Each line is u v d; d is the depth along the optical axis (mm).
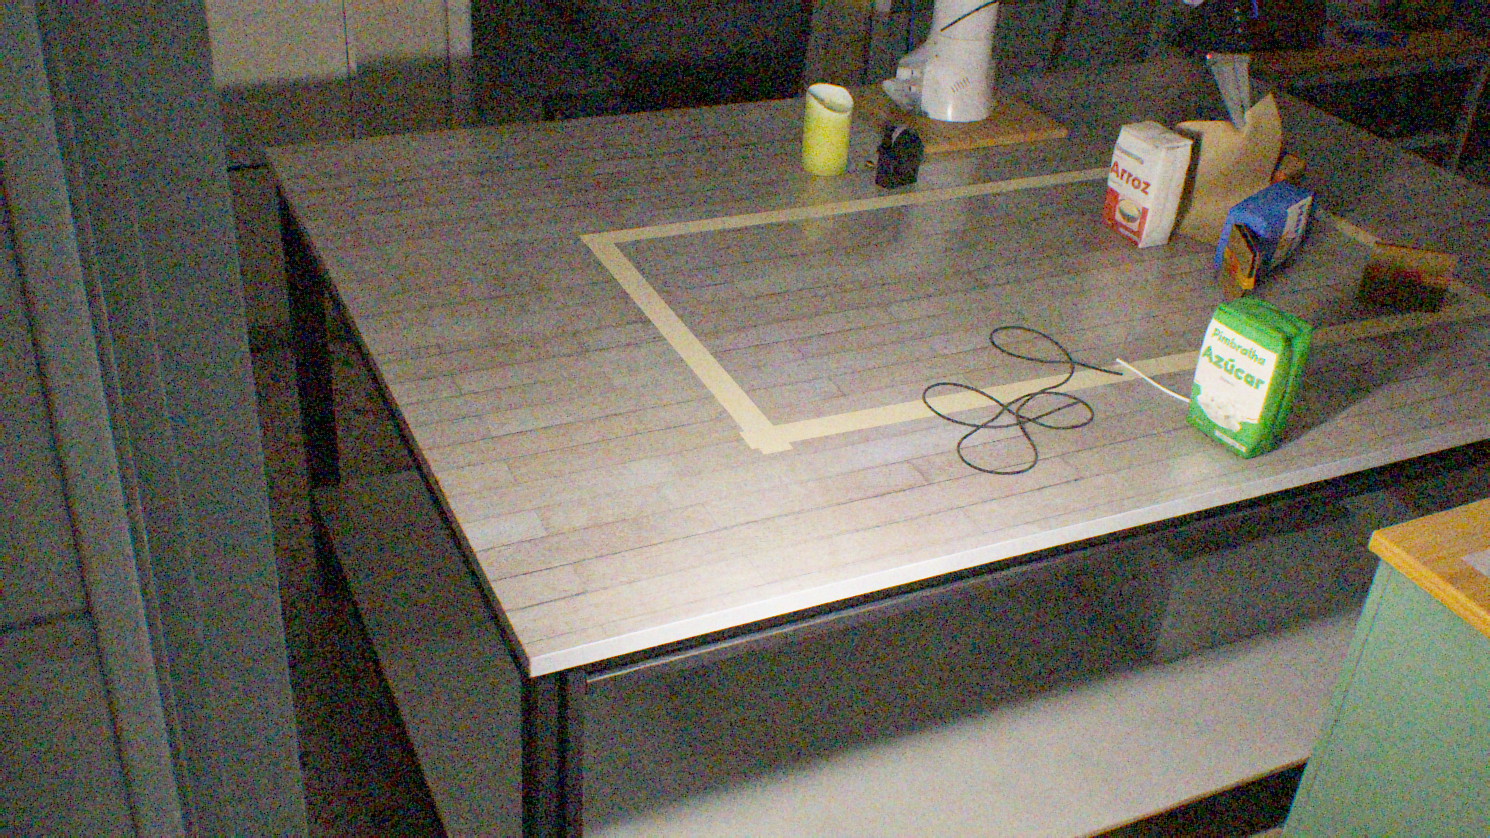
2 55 314
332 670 2577
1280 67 4374
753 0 3366
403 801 2335
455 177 2298
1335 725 1782
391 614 2348
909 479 1666
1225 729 2258
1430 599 1620
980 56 2583
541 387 1781
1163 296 2113
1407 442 1813
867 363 1888
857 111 2679
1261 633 2463
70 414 361
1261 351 1690
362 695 2530
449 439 1670
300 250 2404
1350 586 2592
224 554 532
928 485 1659
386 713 2497
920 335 1963
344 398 3333
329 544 2561
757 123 2592
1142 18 4535
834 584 1496
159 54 437
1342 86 5033
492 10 5843
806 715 2217
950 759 2161
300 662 2589
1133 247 2251
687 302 1997
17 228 334
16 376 353
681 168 2395
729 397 1791
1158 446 1765
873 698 2259
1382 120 4873
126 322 395
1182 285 2149
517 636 1395
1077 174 2490
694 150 2465
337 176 2268
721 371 1844
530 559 1494
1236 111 2226
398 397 1739
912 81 2666
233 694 564
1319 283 2186
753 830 2019
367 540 2507
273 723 580
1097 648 2399
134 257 387
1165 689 2326
